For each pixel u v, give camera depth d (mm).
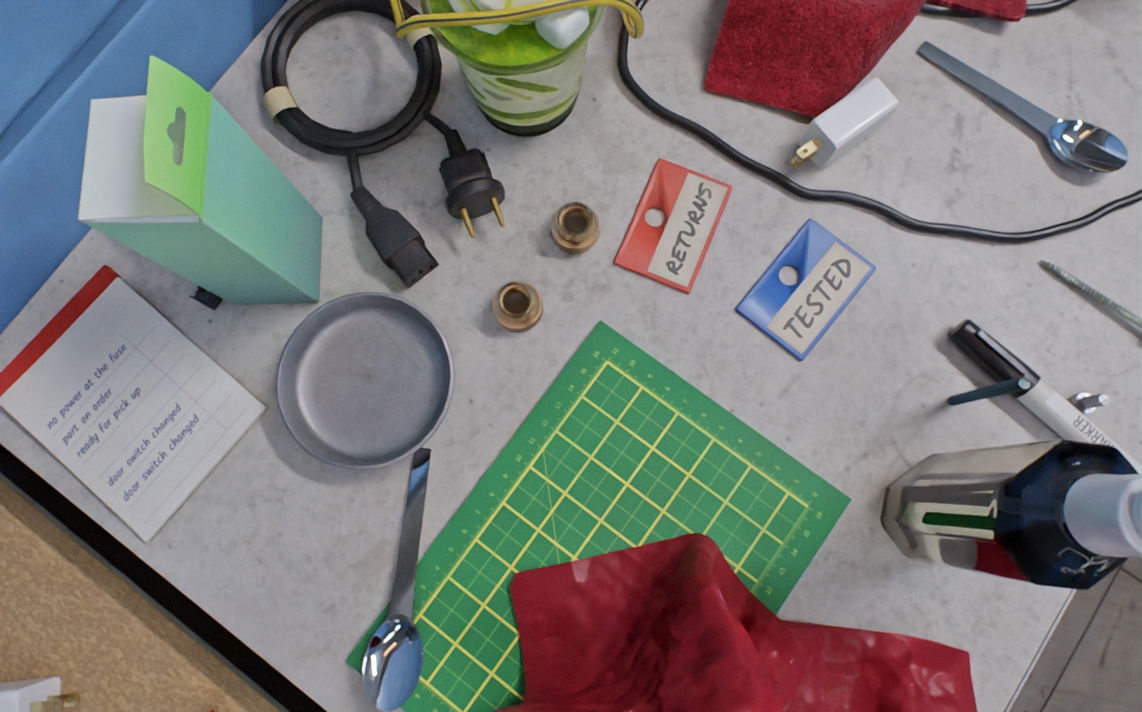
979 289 446
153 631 413
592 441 431
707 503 422
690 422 431
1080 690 1177
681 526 420
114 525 432
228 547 428
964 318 442
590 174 468
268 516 431
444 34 378
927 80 474
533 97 414
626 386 437
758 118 472
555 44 373
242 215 352
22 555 420
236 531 429
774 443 431
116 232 328
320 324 438
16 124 391
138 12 413
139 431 438
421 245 445
